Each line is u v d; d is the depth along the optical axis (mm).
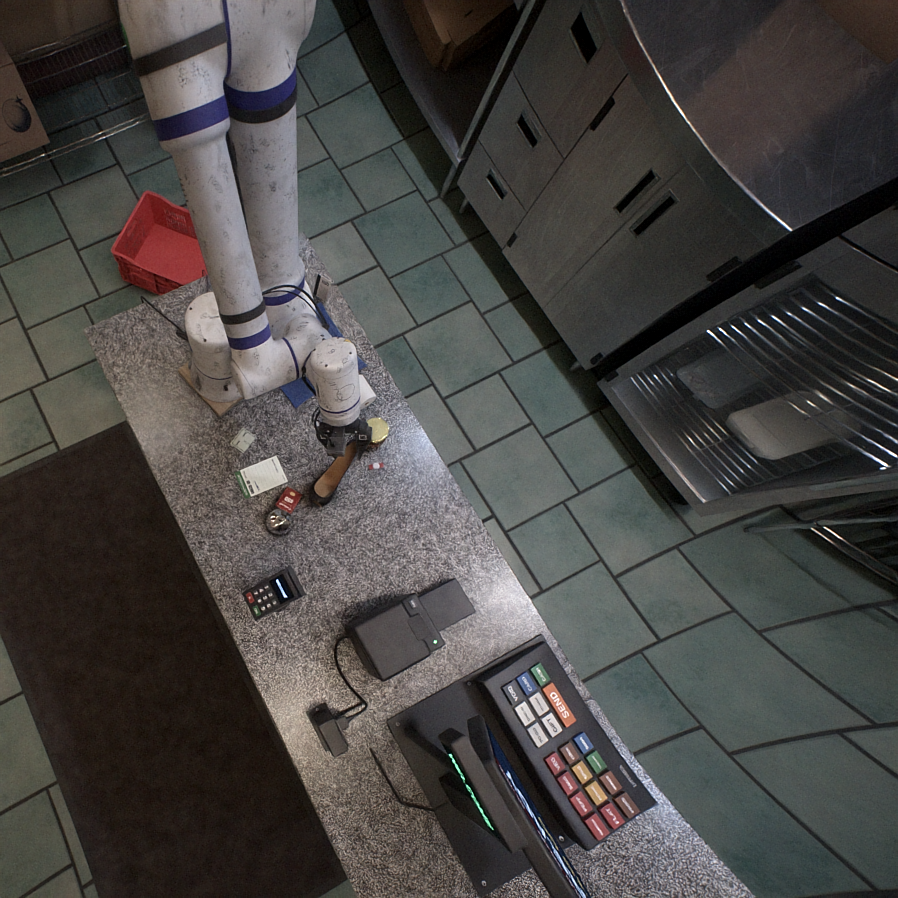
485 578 1429
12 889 2103
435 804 1299
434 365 2609
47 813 2157
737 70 1810
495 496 2460
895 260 1655
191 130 825
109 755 2200
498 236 2550
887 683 2305
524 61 2156
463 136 2613
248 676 2272
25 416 2543
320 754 1329
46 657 2287
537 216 2307
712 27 1839
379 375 1563
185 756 2200
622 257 2061
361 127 2923
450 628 1399
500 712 1293
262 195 1011
